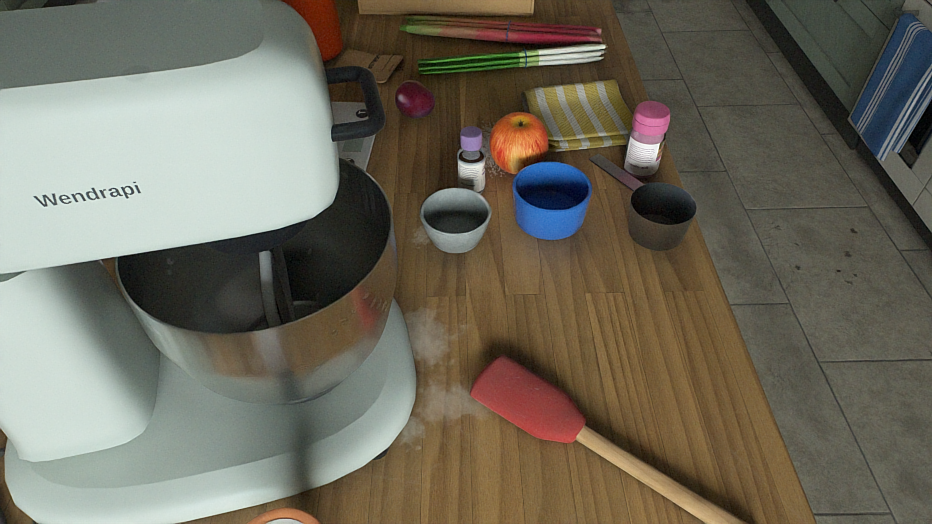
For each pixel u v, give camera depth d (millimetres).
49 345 459
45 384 481
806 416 1632
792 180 2260
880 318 1844
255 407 568
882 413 1637
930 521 1454
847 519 1456
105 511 511
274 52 370
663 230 718
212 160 376
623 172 775
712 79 2713
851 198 2194
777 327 1823
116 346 521
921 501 1484
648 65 2793
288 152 389
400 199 810
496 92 977
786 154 2361
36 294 432
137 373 552
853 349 1771
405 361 606
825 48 2419
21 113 338
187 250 571
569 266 730
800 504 544
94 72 349
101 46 368
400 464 569
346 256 620
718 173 2290
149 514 513
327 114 399
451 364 641
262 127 372
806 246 2041
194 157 372
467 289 708
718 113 2543
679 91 2654
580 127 892
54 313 448
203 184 385
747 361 642
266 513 454
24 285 423
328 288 624
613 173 774
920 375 1714
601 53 1020
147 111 350
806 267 1980
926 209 1902
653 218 782
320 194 423
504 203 804
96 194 373
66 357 471
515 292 704
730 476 560
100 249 402
